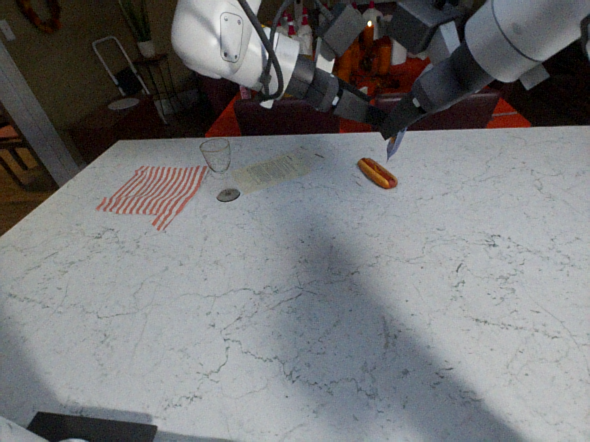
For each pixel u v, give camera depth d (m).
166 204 0.801
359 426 0.401
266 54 0.370
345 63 1.912
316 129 1.229
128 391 0.461
